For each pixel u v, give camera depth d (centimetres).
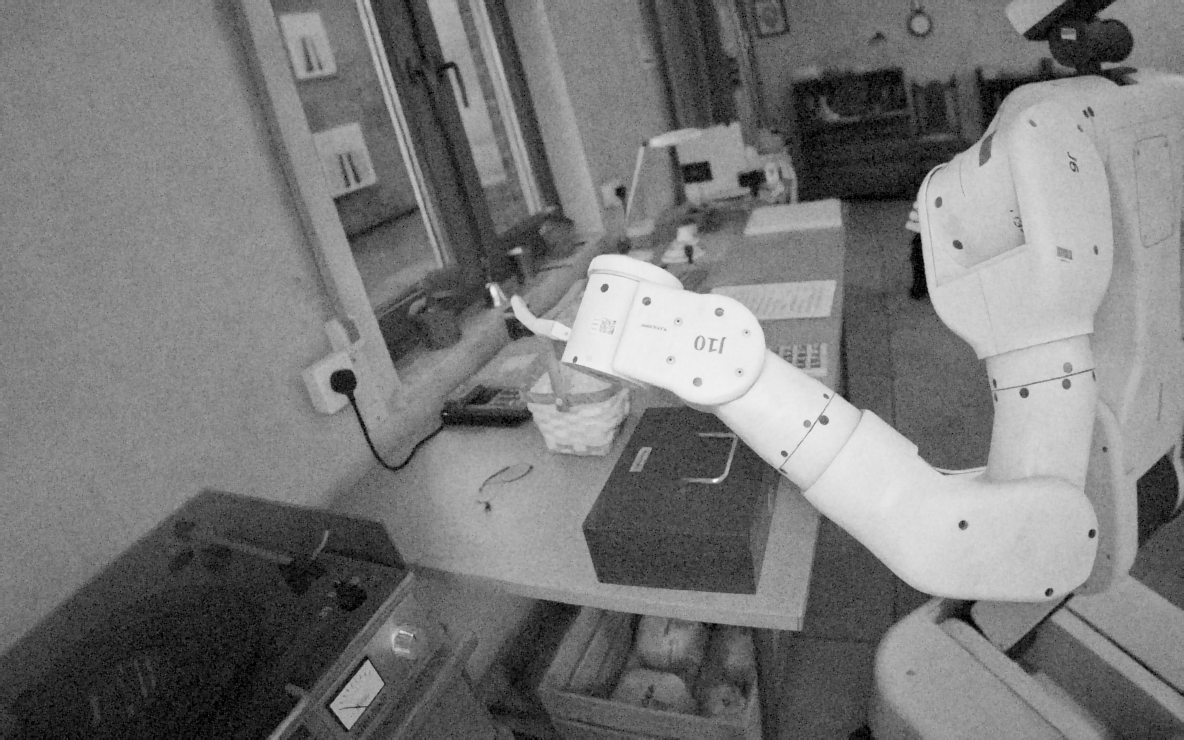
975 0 387.1
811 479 43.5
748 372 43.0
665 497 65.8
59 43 59.7
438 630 60.0
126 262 71.5
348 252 108.0
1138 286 45.0
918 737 72.8
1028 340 37.1
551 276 169.0
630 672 128.8
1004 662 76.0
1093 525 33.0
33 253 60.0
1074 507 33.6
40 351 61.1
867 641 128.7
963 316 42.7
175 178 77.5
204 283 82.4
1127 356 48.1
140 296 73.4
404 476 103.4
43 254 61.2
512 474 95.4
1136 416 48.2
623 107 225.7
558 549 76.3
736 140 264.7
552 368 85.3
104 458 68.3
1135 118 40.4
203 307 82.3
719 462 68.9
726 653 126.6
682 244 178.8
